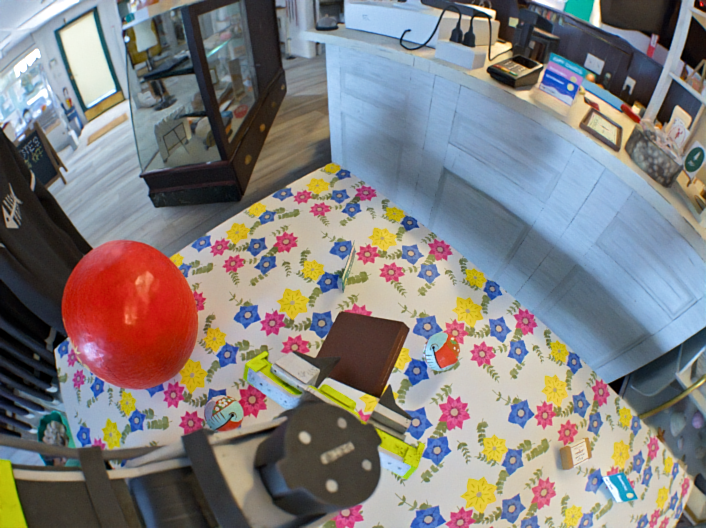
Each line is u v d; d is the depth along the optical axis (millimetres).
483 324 497
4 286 366
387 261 577
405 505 325
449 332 489
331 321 502
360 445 145
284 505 115
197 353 456
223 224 634
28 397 901
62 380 380
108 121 3110
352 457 135
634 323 573
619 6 770
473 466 354
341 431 145
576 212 599
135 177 2109
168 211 1825
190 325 371
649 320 519
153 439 356
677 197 357
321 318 505
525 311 510
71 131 2594
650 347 536
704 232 302
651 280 484
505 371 443
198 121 1698
